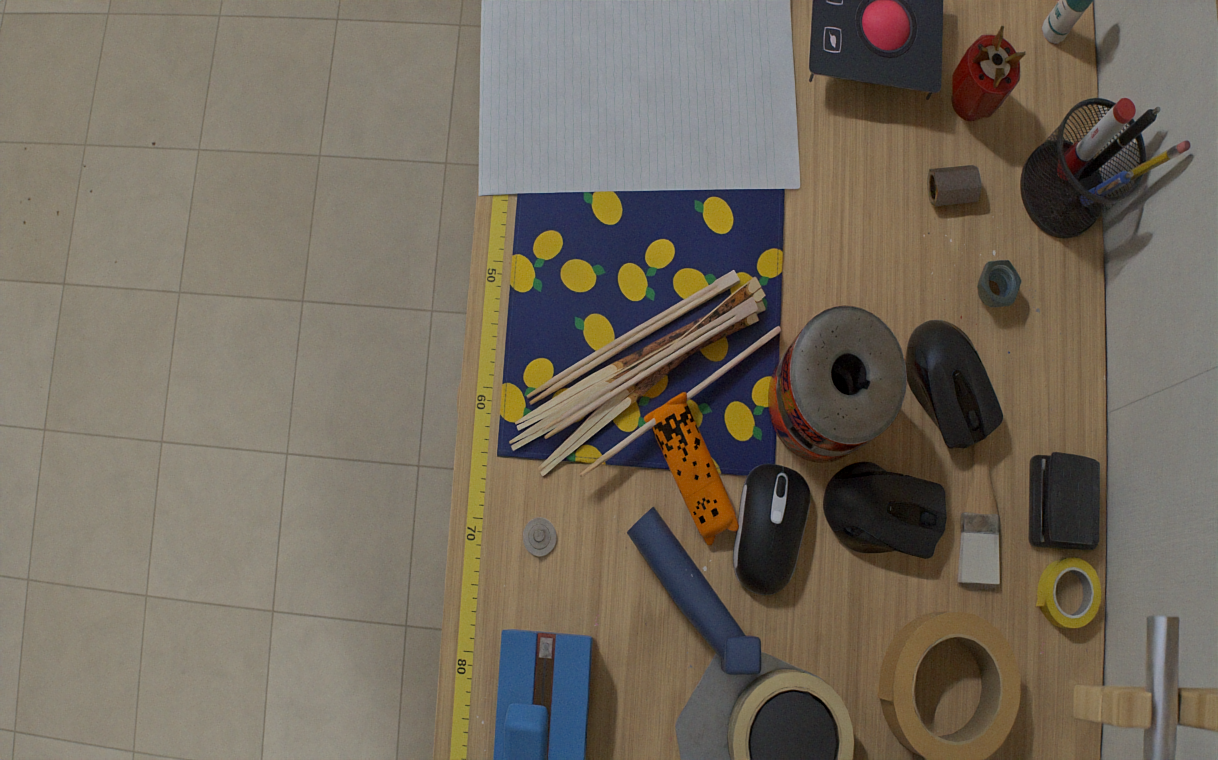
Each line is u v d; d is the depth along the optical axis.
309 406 1.772
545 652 0.857
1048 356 0.948
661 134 0.975
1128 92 0.926
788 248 0.963
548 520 0.923
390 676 1.706
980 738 0.851
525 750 0.690
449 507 1.747
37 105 1.856
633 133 0.975
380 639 1.715
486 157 0.975
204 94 1.856
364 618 1.720
